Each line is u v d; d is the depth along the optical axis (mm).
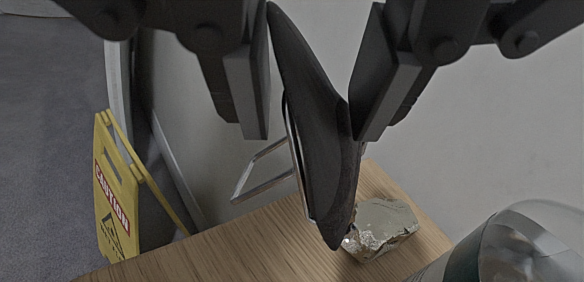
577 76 130
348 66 286
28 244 637
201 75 599
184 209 975
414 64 51
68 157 907
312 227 186
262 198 500
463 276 63
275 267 155
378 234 156
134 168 391
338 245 88
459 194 219
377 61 60
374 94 63
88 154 965
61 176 833
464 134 206
